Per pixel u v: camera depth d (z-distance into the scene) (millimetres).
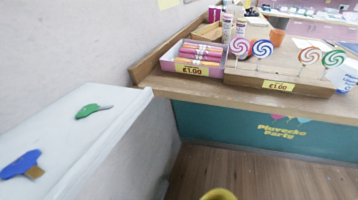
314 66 525
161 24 455
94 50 244
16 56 156
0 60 145
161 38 468
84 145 152
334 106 343
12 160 134
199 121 676
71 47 208
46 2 174
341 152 720
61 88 202
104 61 266
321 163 820
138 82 331
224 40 575
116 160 334
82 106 193
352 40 1846
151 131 486
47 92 187
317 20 1724
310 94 365
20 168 127
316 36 1862
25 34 160
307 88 352
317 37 1869
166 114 597
